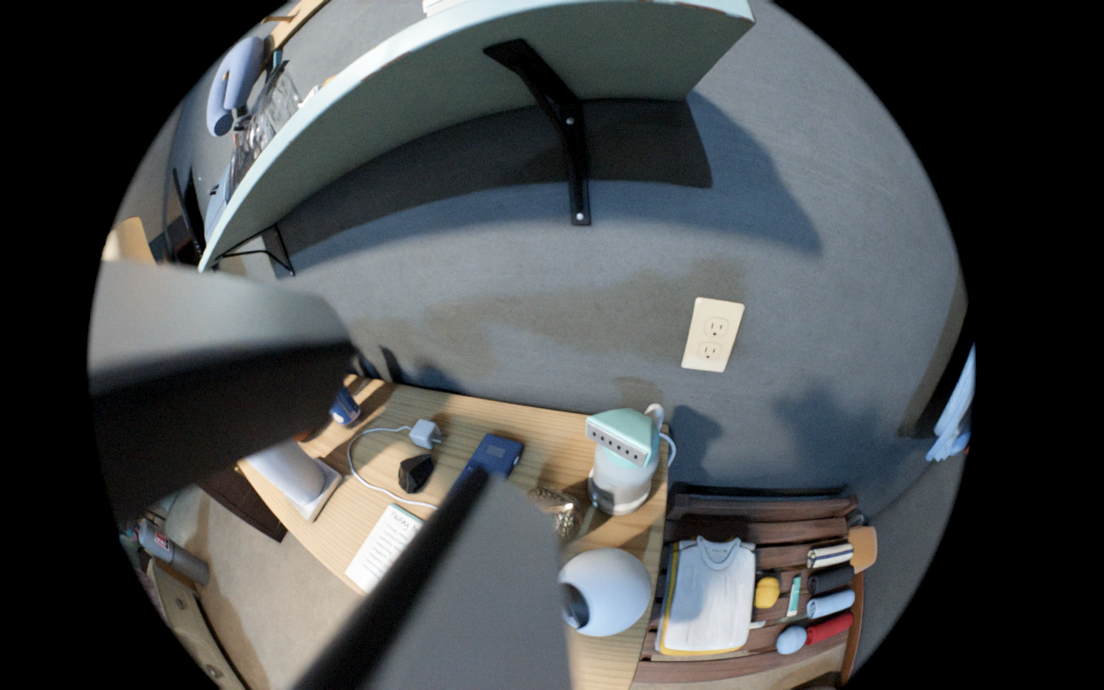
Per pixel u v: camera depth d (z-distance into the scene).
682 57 0.070
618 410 0.261
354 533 0.337
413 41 0.055
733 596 0.314
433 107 0.156
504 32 0.060
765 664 0.188
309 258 0.456
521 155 0.253
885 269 0.135
